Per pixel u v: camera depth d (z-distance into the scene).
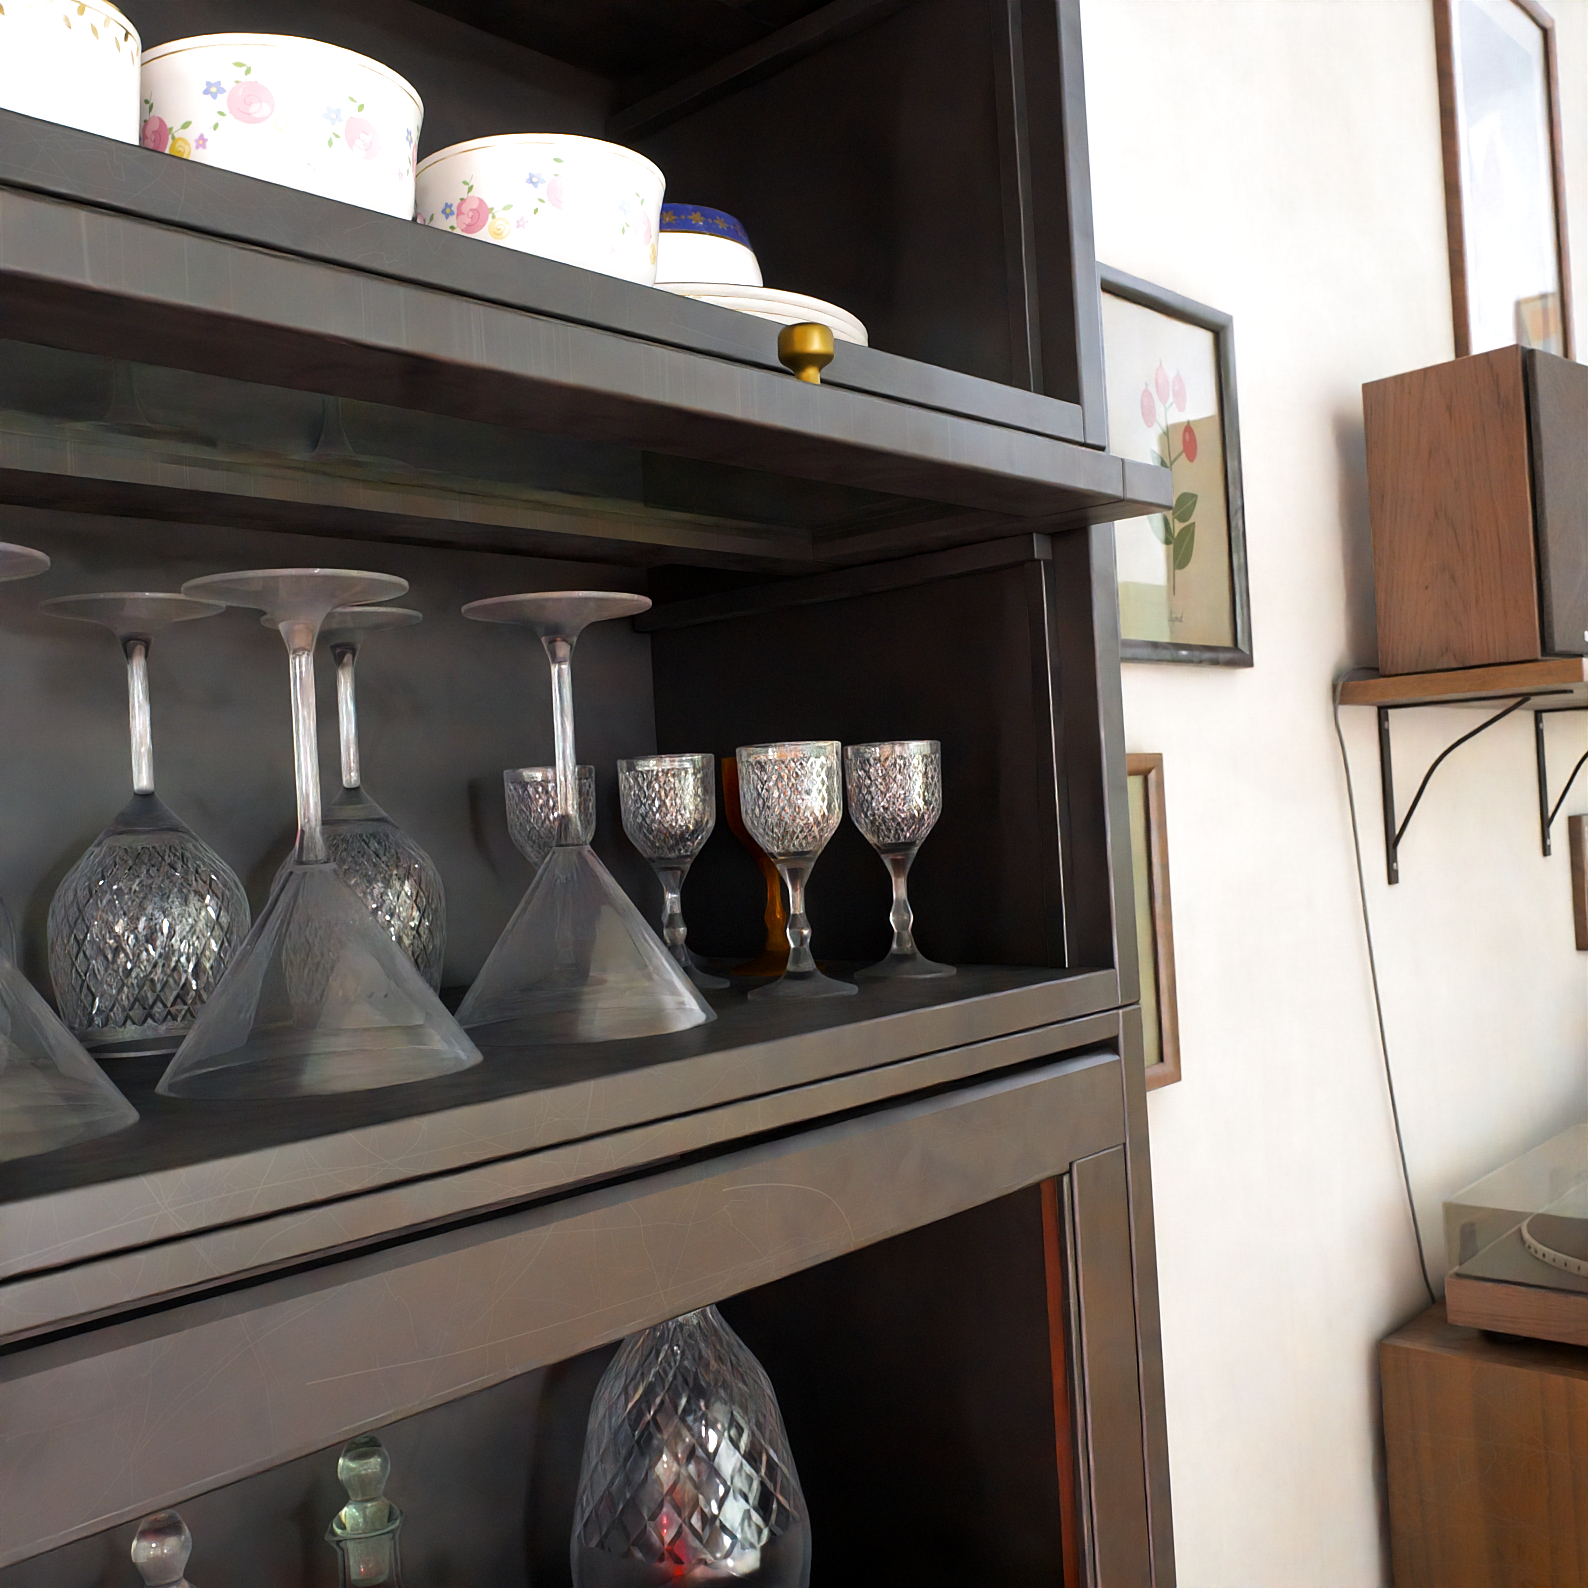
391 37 0.787
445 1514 0.766
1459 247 1.891
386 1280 0.421
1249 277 1.506
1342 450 1.643
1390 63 1.796
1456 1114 1.778
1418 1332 1.579
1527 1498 1.468
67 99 0.410
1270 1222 1.439
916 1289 0.779
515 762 0.820
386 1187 0.425
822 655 0.808
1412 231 1.818
